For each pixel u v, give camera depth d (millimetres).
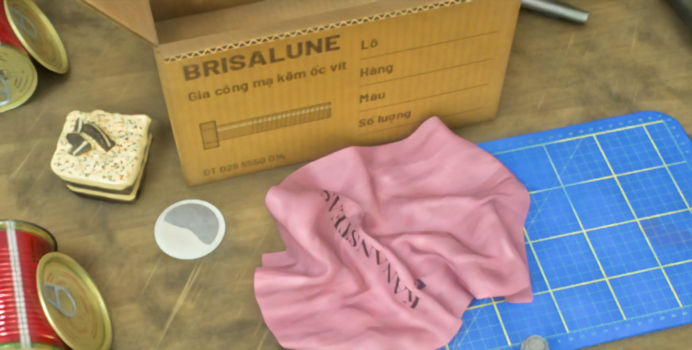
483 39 793
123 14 690
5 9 869
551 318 770
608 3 980
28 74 879
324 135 840
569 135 877
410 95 826
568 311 774
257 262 806
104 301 778
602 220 824
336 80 786
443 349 755
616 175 851
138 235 822
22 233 730
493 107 874
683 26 960
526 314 772
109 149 824
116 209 838
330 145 854
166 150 875
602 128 882
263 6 974
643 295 782
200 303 784
